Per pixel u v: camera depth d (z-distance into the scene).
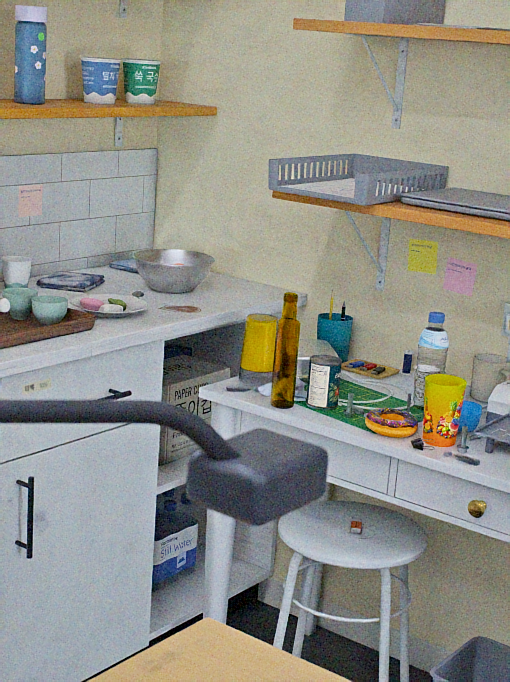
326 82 2.784
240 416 2.514
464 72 2.563
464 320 2.662
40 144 2.816
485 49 2.525
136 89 2.835
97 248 3.031
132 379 2.475
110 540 2.528
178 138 3.093
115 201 3.048
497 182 2.558
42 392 2.270
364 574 2.950
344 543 2.493
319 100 2.805
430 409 2.246
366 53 2.705
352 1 2.409
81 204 2.952
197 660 1.125
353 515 2.644
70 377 2.324
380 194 2.405
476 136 2.570
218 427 2.537
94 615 2.539
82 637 2.522
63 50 2.812
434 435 2.253
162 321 2.531
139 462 2.551
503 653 2.437
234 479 0.772
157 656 1.127
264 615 3.094
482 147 2.566
